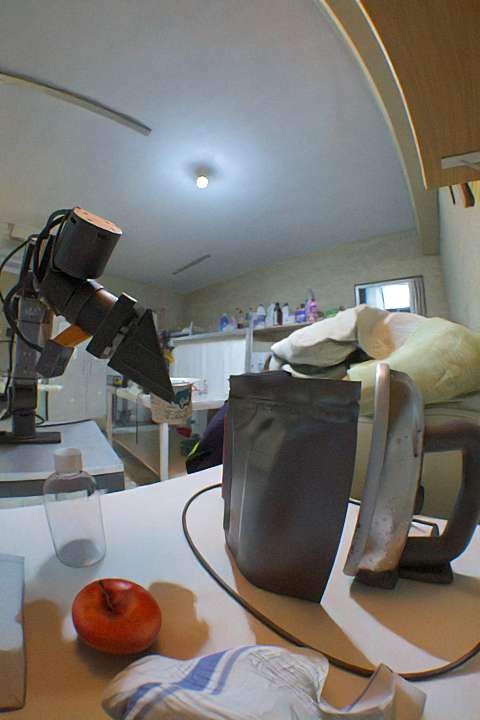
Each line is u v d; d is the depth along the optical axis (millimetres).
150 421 4199
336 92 713
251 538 196
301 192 1613
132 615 98
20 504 1162
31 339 433
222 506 342
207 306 4031
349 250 2279
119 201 1758
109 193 1634
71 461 193
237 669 73
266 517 189
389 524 155
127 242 2511
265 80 717
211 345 2569
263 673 70
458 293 1034
